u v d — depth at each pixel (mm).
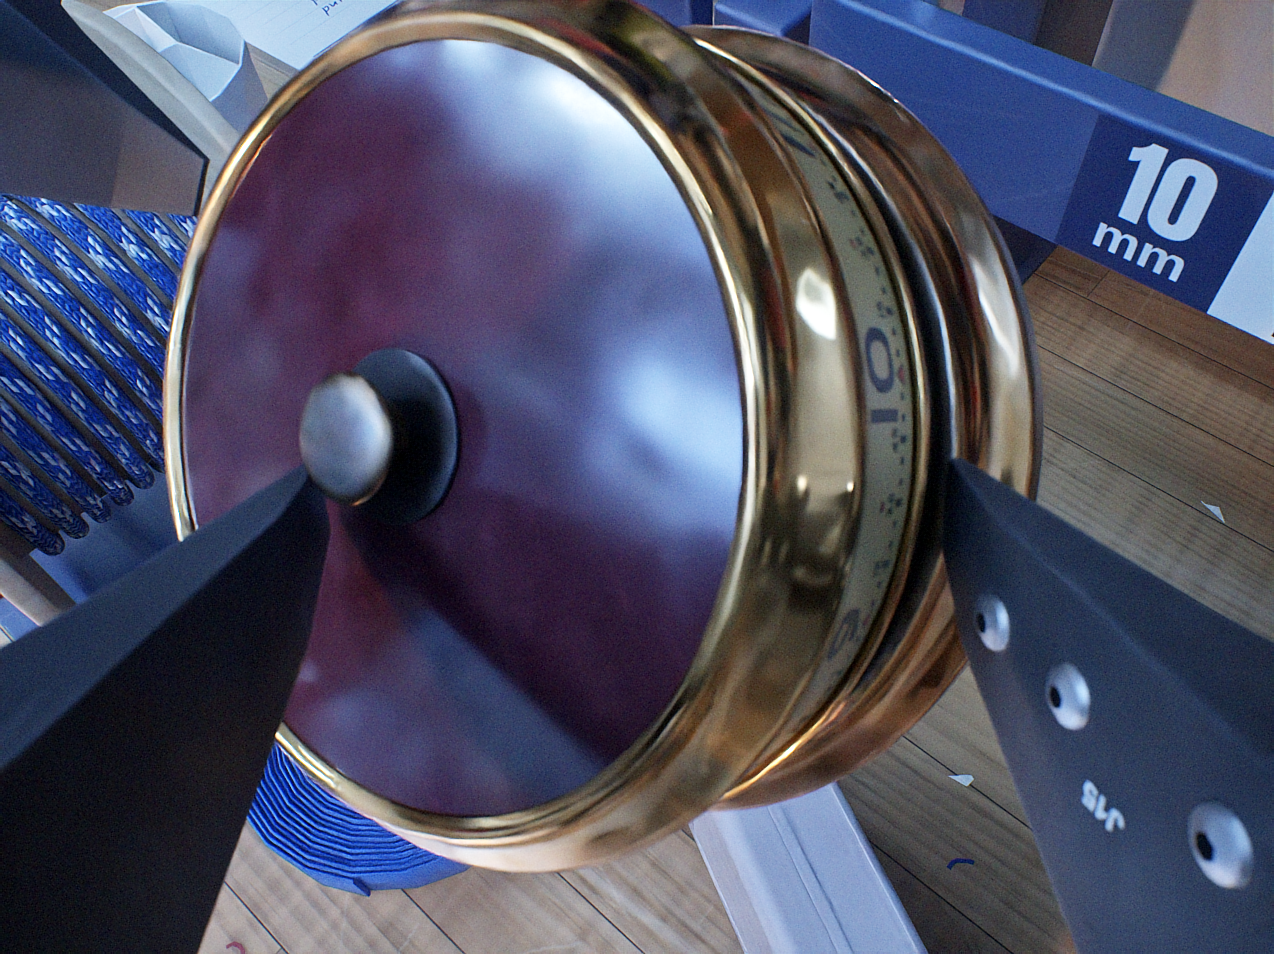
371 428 114
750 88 116
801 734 126
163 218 401
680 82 107
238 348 141
